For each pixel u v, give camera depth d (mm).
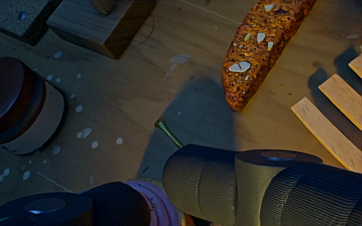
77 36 294
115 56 290
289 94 222
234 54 233
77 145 269
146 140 248
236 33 241
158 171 233
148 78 273
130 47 296
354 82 211
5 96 246
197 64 261
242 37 237
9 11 359
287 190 72
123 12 282
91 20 293
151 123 253
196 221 208
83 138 270
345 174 67
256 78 222
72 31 296
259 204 80
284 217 70
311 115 198
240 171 84
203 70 257
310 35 236
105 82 288
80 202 94
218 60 256
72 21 302
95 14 294
